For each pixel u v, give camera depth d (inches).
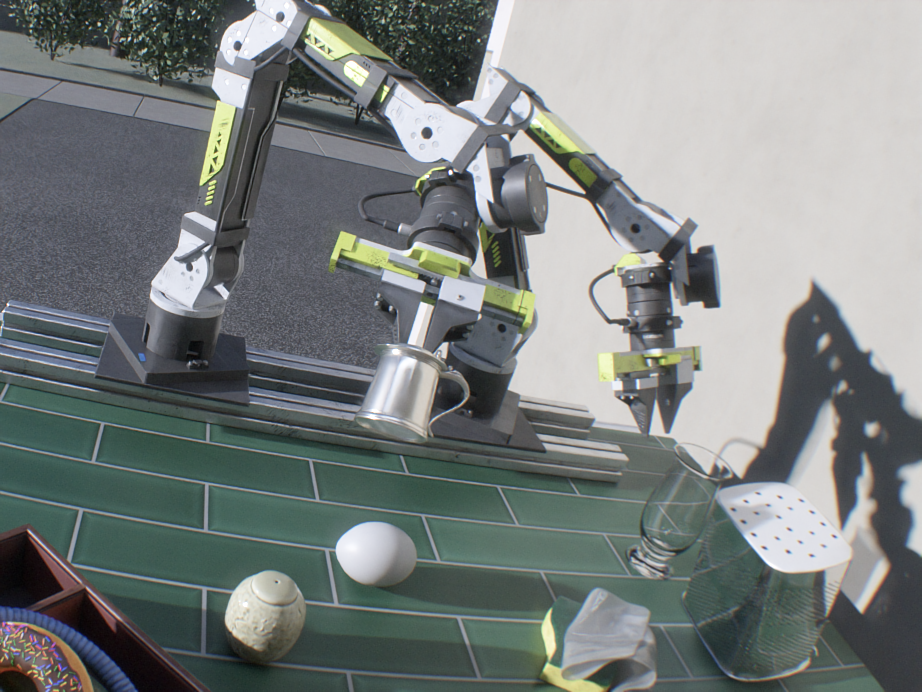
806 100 44.90
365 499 34.12
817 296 41.93
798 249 44.34
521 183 26.21
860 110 39.66
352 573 27.84
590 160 34.02
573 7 82.83
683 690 24.66
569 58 82.51
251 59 32.86
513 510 35.35
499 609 28.29
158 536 28.91
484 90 107.16
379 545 27.53
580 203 75.82
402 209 256.40
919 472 31.23
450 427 38.32
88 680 16.38
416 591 28.65
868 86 39.02
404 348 23.54
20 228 161.25
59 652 16.41
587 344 69.86
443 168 29.70
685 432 52.96
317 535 30.99
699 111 57.60
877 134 38.06
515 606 28.59
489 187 26.77
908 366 33.56
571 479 39.14
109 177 214.38
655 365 32.67
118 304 136.18
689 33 59.93
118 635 21.32
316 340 140.02
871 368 36.35
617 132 70.46
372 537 27.78
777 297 45.75
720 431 49.02
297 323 145.58
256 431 37.85
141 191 207.77
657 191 62.45
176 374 36.70
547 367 76.64
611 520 35.83
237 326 138.43
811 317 42.18
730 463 47.18
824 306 41.16
